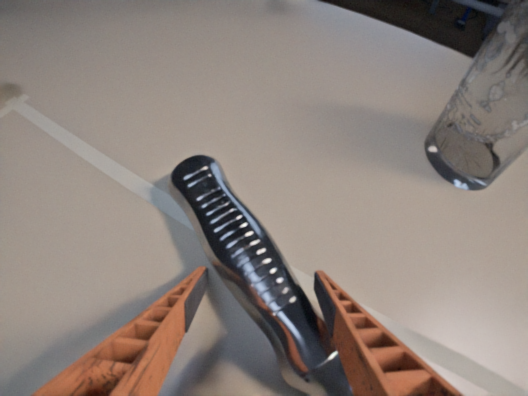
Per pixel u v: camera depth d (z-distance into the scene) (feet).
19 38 1.098
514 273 0.573
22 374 0.440
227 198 0.549
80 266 0.561
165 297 0.370
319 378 0.380
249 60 0.974
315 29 1.125
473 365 0.470
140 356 0.233
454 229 0.636
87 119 0.802
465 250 0.605
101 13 1.212
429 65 1.029
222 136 0.771
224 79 0.910
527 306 0.531
